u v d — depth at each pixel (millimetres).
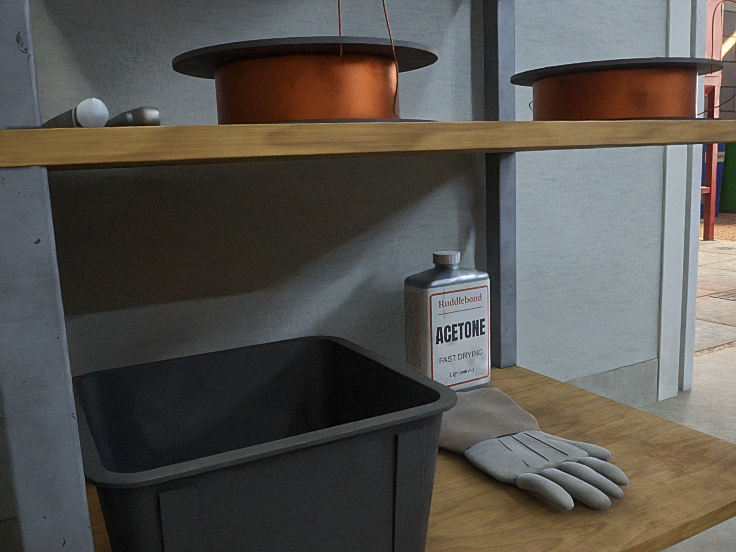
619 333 1278
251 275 918
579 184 1179
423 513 520
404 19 975
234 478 433
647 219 1273
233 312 913
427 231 1042
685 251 1354
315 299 968
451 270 947
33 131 323
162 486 410
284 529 460
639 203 1257
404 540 513
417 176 1021
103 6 787
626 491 677
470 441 776
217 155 366
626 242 1254
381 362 606
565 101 627
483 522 633
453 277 938
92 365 836
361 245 992
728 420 1239
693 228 1343
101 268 826
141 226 841
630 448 775
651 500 657
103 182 813
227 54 447
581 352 1236
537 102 665
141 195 836
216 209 883
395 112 500
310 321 969
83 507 358
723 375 1486
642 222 1268
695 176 1326
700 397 1361
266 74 455
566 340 1214
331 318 984
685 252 1355
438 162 1035
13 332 331
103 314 834
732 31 5409
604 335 1259
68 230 802
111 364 846
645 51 1213
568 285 1198
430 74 1008
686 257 1354
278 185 919
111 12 792
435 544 600
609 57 1173
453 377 958
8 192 321
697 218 1345
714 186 3607
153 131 349
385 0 957
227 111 482
